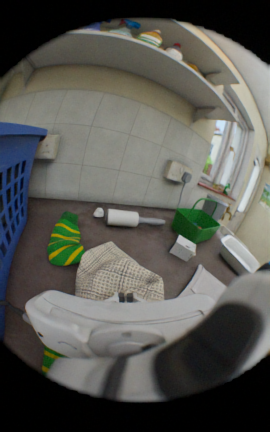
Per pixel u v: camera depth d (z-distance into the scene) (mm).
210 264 340
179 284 249
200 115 389
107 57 113
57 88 161
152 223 428
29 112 158
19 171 140
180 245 328
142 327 51
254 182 1250
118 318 71
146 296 146
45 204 348
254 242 1422
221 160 840
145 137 420
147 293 150
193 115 419
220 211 528
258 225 1391
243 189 1065
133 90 287
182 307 87
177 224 461
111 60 134
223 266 341
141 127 391
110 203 518
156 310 87
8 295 56
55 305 63
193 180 640
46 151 271
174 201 666
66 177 383
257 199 1436
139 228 422
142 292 151
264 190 1275
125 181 494
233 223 1511
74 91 205
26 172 178
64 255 198
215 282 259
